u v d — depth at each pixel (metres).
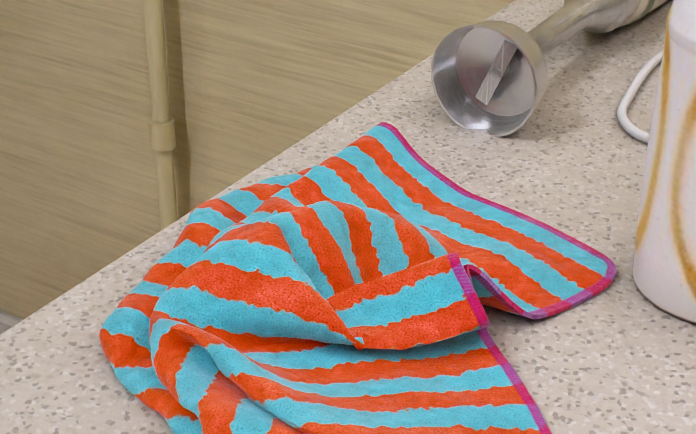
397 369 0.524
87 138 1.677
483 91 0.729
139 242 1.705
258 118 1.501
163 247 0.614
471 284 0.530
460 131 0.723
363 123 0.732
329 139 0.714
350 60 1.394
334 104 1.431
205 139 1.562
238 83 1.496
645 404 0.512
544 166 0.687
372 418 0.481
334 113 1.436
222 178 1.573
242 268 0.532
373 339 0.522
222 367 0.491
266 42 1.448
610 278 0.583
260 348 0.529
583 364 0.535
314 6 1.391
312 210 0.566
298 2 1.401
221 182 1.577
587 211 0.645
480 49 0.728
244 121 1.515
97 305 0.571
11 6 1.652
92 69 1.619
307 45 1.418
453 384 0.517
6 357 0.538
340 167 0.639
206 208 0.602
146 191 1.657
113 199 1.698
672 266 0.554
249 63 1.474
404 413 0.489
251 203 0.621
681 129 0.529
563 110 0.747
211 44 1.494
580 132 0.722
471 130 0.724
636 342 0.548
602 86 0.776
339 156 0.648
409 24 1.334
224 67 1.497
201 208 0.602
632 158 0.695
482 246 0.608
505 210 0.641
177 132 1.583
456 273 0.531
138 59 1.568
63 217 1.769
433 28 1.320
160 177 1.569
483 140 0.714
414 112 0.745
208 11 1.476
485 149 0.704
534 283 0.581
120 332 0.530
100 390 0.519
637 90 0.765
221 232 0.571
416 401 0.498
